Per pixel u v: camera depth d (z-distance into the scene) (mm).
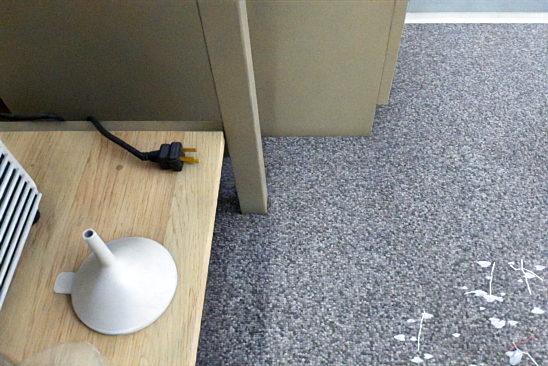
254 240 712
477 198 740
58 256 486
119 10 626
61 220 510
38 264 481
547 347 607
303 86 728
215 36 461
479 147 798
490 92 870
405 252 692
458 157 787
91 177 542
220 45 469
